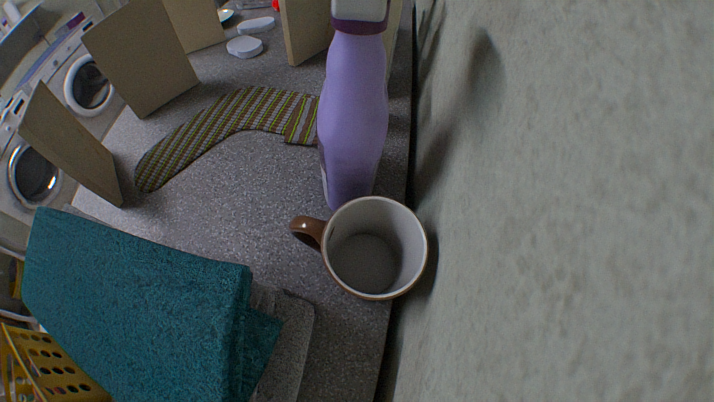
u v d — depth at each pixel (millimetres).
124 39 224
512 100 101
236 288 135
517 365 63
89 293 123
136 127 346
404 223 202
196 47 436
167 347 116
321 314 240
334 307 243
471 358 95
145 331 118
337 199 245
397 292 160
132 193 291
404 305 248
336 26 117
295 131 325
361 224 240
